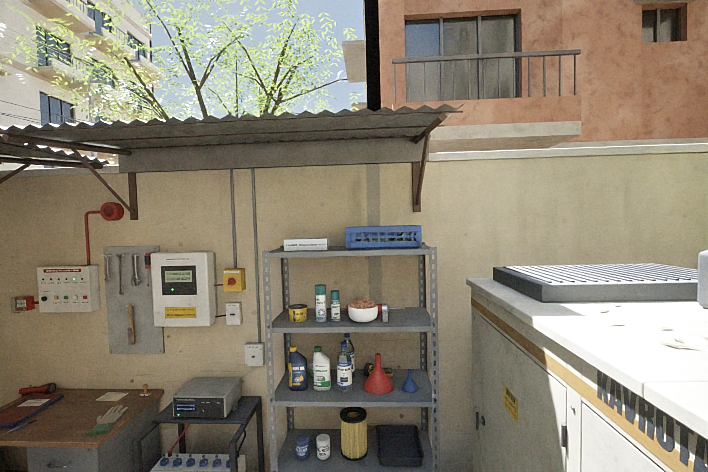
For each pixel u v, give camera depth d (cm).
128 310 216.5
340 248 189.6
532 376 106.1
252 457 222.2
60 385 227.7
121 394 215.4
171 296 204.8
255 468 222.4
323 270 214.1
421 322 178.2
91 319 224.3
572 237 204.6
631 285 115.2
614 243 203.4
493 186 205.9
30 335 227.3
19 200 223.5
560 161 203.0
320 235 213.2
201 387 203.2
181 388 202.7
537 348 102.3
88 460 170.6
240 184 214.6
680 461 54.8
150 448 210.8
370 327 172.9
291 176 212.6
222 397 191.8
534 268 154.3
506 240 206.9
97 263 222.3
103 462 173.8
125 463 189.2
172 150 214.1
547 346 96.6
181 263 203.6
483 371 153.4
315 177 211.8
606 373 69.4
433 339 171.0
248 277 217.0
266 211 214.5
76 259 223.1
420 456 186.6
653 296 115.0
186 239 218.2
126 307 220.7
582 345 77.8
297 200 213.0
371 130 176.4
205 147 212.8
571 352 81.9
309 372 204.3
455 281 209.7
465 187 206.9
